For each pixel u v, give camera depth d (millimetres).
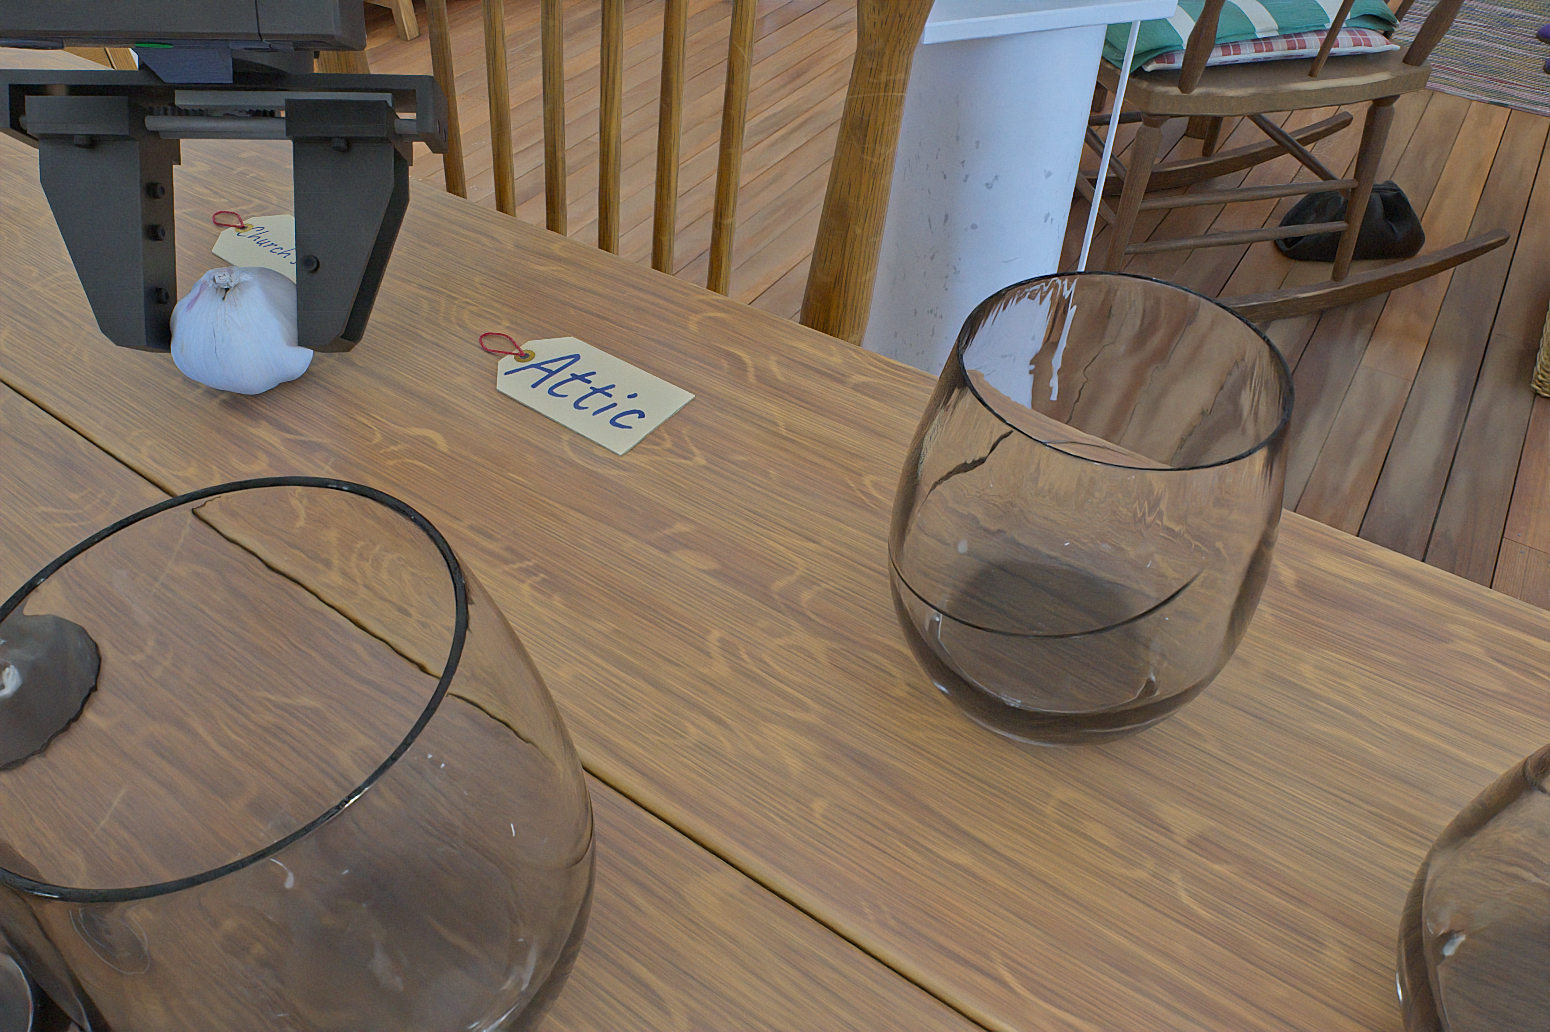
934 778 264
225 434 364
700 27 2623
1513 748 266
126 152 347
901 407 368
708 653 293
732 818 257
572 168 2090
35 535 330
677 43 490
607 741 273
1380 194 1759
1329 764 264
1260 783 261
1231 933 234
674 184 533
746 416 366
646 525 329
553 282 429
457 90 2375
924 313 765
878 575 312
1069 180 711
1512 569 1293
